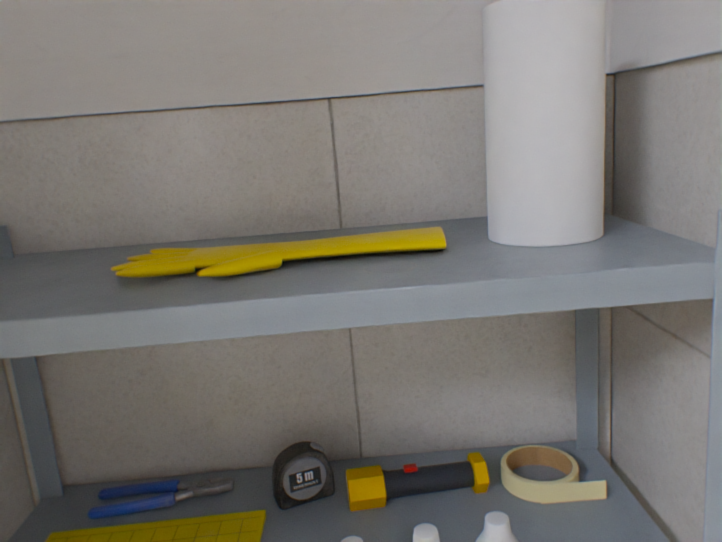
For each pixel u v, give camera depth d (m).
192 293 0.511
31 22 0.720
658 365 0.715
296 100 0.760
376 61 0.742
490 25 0.571
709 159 0.582
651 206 0.700
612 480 0.764
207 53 0.734
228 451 0.860
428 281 0.488
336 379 0.842
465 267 0.525
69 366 0.824
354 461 0.850
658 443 0.733
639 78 0.704
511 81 0.562
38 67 0.731
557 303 0.484
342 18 0.730
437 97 0.764
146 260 0.591
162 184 0.776
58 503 0.811
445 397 0.853
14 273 0.657
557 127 0.555
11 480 0.819
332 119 0.766
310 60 0.739
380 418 0.857
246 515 0.741
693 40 0.574
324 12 0.728
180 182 0.776
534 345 0.840
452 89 0.762
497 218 0.607
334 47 0.737
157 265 0.562
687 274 0.482
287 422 0.853
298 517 0.738
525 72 0.552
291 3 0.725
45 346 0.478
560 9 0.533
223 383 0.837
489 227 0.628
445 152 0.779
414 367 0.842
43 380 0.827
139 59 0.733
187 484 0.806
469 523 0.703
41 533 0.751
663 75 0.652
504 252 0.571
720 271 0.480
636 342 0.767
